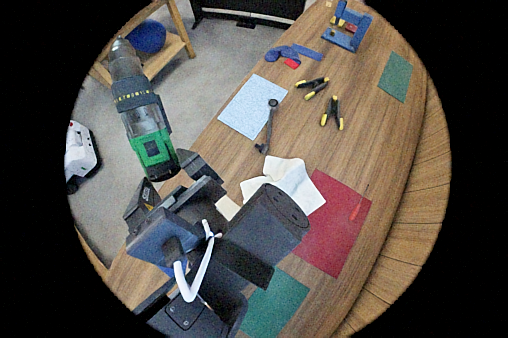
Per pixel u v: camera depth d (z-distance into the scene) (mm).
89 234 1329
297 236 119
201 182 182
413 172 650
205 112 1637
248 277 115
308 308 529
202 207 187
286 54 806
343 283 548
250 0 1703
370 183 641
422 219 482
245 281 131
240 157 674
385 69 793
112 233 1340
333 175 651
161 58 1566
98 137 1590
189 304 101
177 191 182
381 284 489
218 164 667
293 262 572
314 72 782
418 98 750
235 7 1830
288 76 776
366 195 629
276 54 793
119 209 1397
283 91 749
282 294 543
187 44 1647
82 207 1396
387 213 609
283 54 810
